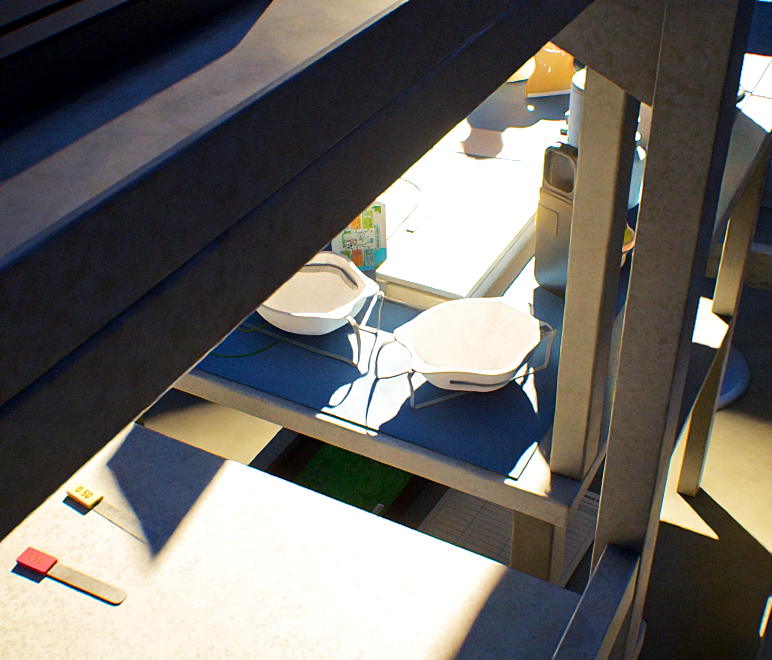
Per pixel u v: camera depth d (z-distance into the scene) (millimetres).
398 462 908
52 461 158
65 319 152
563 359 792
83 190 198
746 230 1695
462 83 260
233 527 822
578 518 1417
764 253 2468
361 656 720
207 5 273
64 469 161
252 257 193
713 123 446
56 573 787
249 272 194
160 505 844
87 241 152
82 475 876
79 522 831
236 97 232
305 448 1545
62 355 153
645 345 526
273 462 1493
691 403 1613
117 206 156
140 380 172
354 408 938
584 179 699
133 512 839
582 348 778
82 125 222
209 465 881
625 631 653
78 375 158
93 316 157
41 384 151
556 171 1021
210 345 188
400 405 939
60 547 810
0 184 201
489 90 278
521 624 739
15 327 143
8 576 787
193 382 992
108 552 804
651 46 460
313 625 743
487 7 262
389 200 1253
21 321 144
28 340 146
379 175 232
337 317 968
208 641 734
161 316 173
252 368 990
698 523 2005
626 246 1086
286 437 1574
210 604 761
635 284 510
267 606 758
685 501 2053
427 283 1039
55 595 771
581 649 556
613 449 575
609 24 464
